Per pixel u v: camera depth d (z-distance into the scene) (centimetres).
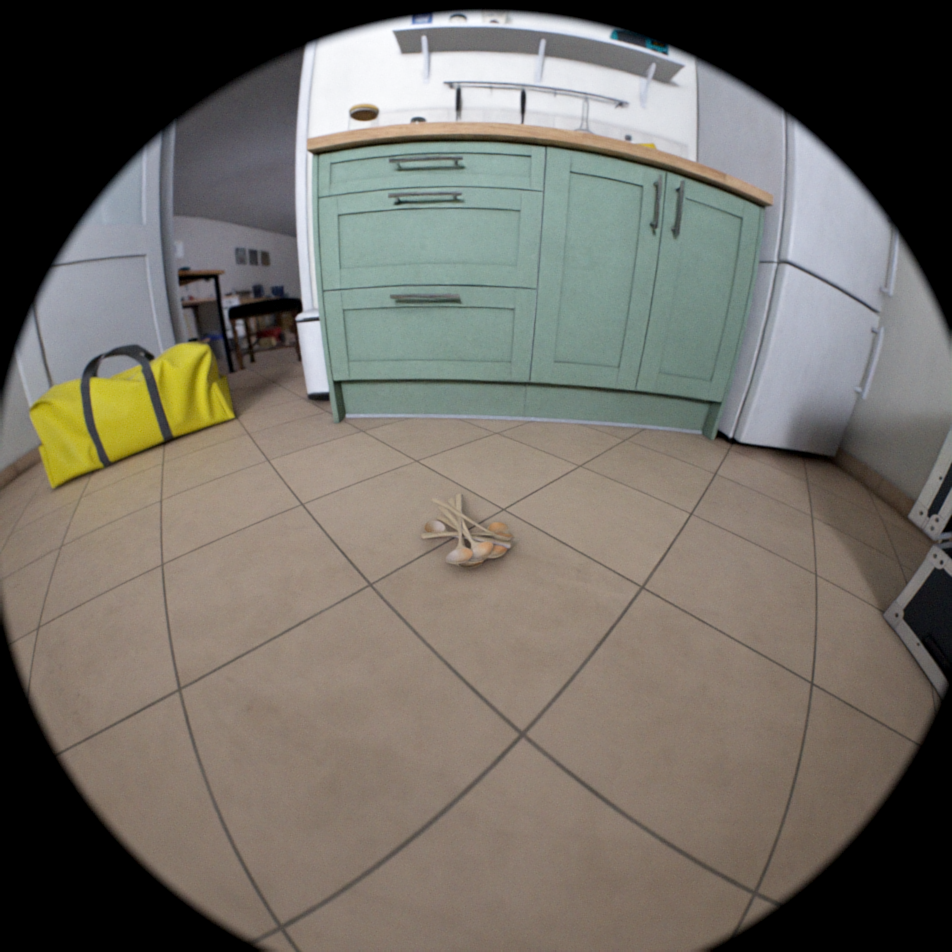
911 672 29.4
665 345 96.5
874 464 88.5
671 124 87.0
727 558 57.1
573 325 94.3
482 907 17.8
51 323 62.1
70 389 65.0
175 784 21.4
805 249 64.2
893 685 28.9
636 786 26.7
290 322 720.4
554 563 55.4
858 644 37.1
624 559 56.6
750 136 59.8
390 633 42.5
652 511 70.1
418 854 21.6
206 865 15.8
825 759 24.1
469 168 68.9
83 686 25.9
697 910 15.0
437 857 21.5
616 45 57.0
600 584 51.5
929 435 61.5
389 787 26.7
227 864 16.7
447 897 18.4
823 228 58.6
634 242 79.5
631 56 61.7
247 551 53.7
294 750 28.3
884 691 28.7
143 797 18.7
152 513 61.2
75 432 69.1
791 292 72.8
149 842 15.1
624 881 19.0
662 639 42.4
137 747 23.0
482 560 52.4
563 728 32.6
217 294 178.5
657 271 83.2
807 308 74.7
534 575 52.9
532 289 88.0
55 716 20.4
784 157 51.7
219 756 25.7
